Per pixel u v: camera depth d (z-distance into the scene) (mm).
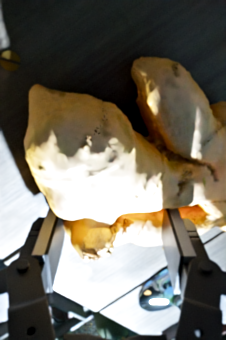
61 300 1553
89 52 110
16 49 102
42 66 108
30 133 92
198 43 123
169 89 103
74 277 193
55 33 103
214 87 139
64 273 187
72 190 93
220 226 169
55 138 87
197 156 123
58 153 87
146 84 106
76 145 87
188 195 127
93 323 2302
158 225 151
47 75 110
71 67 111
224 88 141
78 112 88
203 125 113
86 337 81
